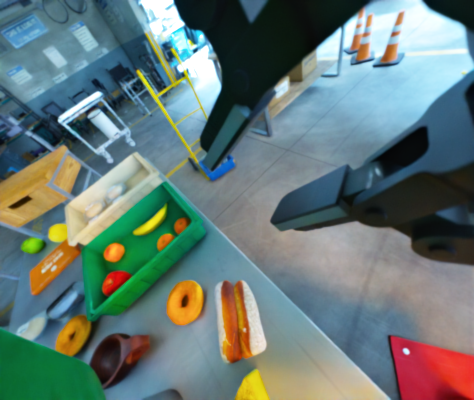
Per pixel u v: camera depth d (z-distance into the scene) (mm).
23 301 706
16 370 120
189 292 453
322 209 63
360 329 939
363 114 1839
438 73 1806
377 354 869
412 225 54
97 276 564
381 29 2759
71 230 703
